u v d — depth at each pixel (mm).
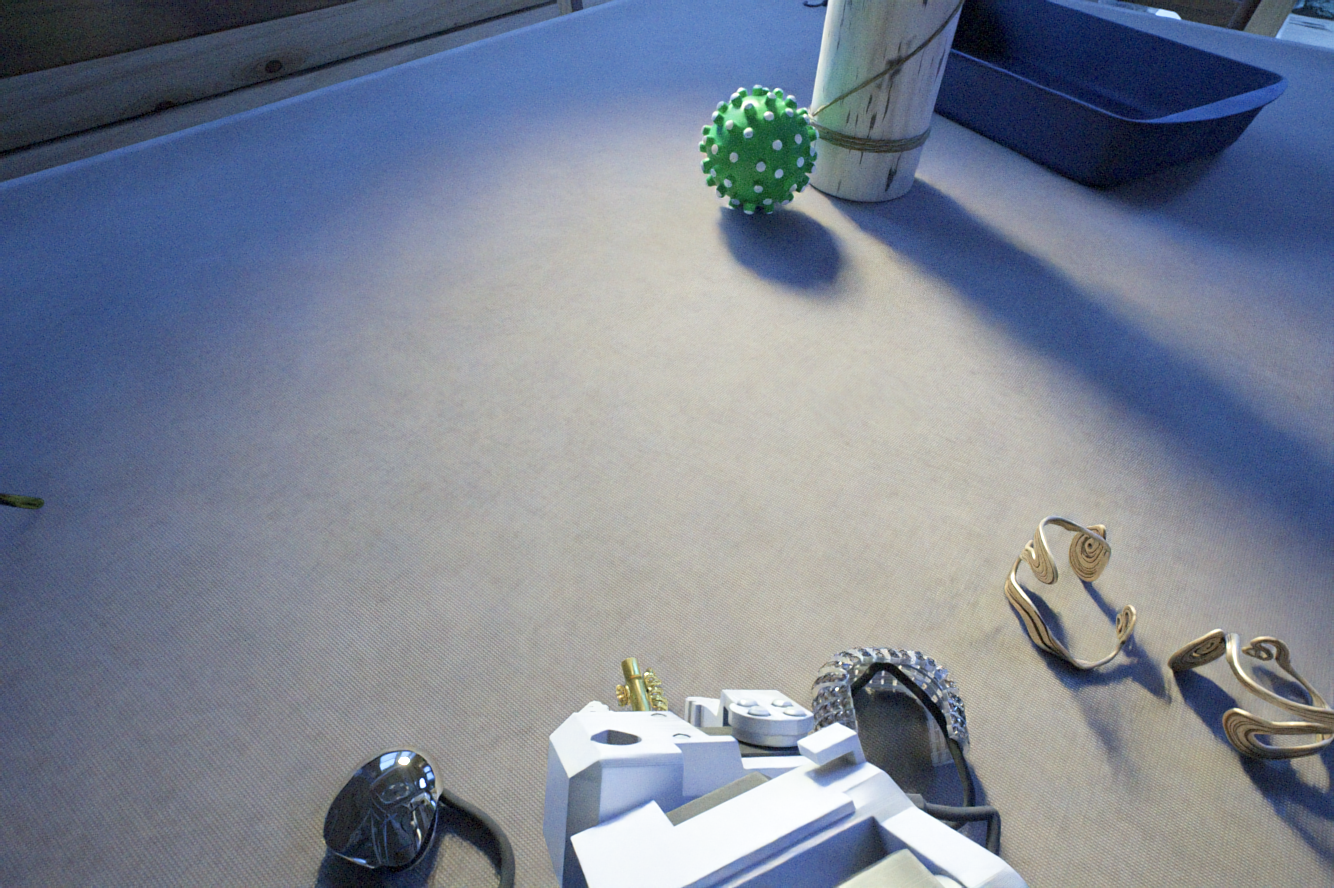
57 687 304
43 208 570
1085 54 864
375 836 257
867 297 536
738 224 603
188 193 601
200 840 266
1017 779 295
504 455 409
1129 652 338
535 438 419
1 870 258
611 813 154
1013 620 348
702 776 164
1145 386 478
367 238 563
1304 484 421
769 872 124
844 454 421
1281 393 479
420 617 335
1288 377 492
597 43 912
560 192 629
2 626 322
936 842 119
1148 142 643
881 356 487
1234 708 321
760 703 199
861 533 381
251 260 535
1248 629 350
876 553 372
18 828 267
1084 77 870
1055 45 889
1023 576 366
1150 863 275
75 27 823
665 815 153
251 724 297
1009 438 437
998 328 516
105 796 275
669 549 368
